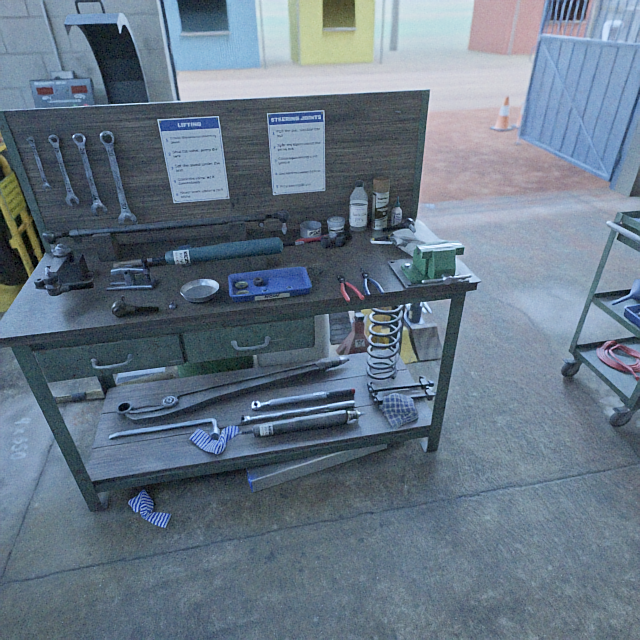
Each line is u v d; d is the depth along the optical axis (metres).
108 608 1.533
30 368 1.430
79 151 1.625
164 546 1.707
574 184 5.032
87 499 1.788
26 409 2.310
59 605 1.544
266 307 1.441
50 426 1.565
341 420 1.941
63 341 1.407
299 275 1.594
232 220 1.754
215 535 1.739
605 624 1.468
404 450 2.056
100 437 1.938
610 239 2.038
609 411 2.230
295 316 1.522
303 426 1.917
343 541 1.711
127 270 1.507
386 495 1.869
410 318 2.835
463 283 1.539
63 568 1.646
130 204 1.756
